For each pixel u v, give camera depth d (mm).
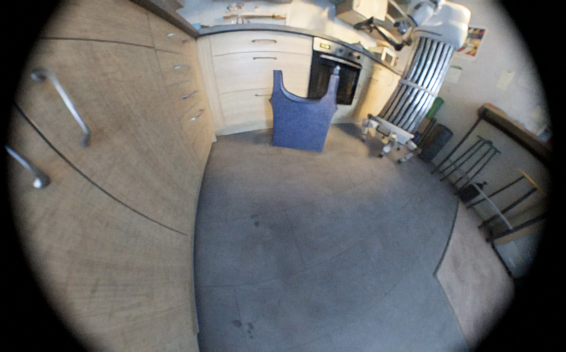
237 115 895
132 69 113
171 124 322
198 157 541
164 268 143
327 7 597
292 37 546
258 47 561
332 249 386
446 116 544
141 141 183
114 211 85
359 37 876
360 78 864
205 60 519
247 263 346
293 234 447
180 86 359
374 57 667
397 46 486
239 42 504
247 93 790
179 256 214
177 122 362
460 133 420
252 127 1085
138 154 172
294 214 518
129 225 108
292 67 719
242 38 489
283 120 727
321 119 670
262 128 1122
